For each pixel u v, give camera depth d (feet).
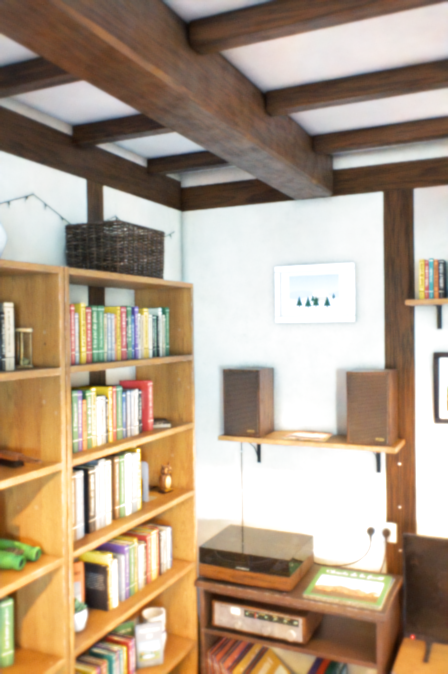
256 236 10.463
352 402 9.073
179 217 10.980
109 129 8.087
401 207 9.467
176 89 5.382
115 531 7.390
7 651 6.408
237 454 10.666
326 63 6.455
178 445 9.288
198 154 9.627
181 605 9.306
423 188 9.335
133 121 7.933
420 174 9.344
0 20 4.139
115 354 7.787
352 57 6.318
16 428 6.784
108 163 9.065
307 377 10.128
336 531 9.965
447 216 9.199
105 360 7.595
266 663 9.588
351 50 6.157
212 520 10.883
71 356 7.017
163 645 8.899
